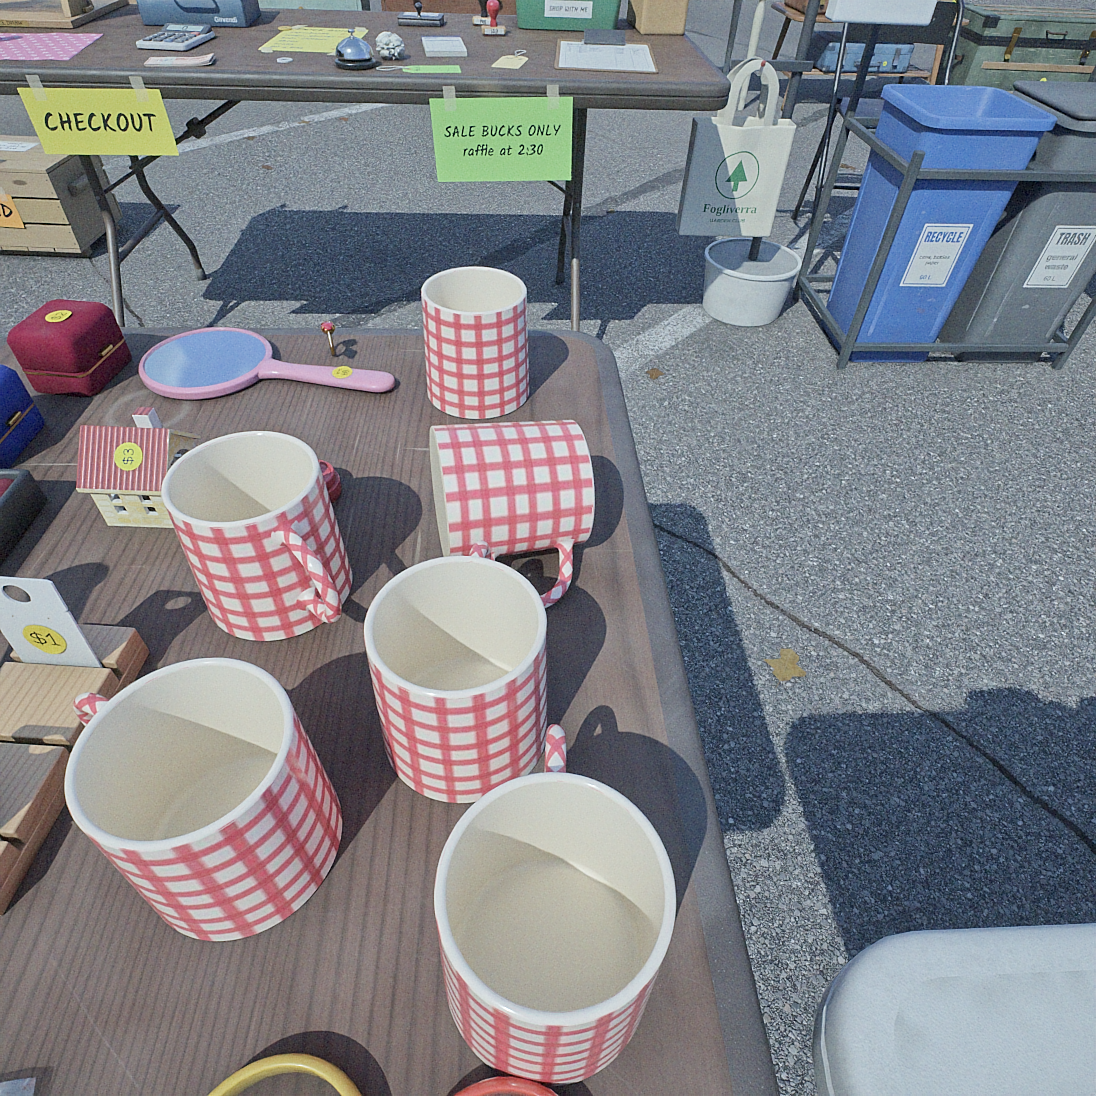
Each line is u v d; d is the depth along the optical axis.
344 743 0.387
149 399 0.610
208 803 0.354
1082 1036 0.301
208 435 0.577
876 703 1.289
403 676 0.397
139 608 0.448
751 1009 0.305
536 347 0.693
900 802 1.156
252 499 0.458
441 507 0.450
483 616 0.389
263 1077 0.279
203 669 0.310
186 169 3.153
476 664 0.418
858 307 1.983
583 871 0.336
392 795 0.367
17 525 0.484
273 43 1.621
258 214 2.815
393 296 2.355
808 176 2.785
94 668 0.387
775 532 1.602
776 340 2.226
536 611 0.338
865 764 1.202
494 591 0.369
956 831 1.124
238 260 2.513
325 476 0.518
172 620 0.443
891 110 1.838
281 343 0.683
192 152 3.318
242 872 0.282
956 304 2.167
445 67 1.506
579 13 1.803
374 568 0.479
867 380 2.074
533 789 0.278
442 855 0.253
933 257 1.909
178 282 2.379
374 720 0.397
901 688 1.313
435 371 0.588
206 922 0.300
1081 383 2.100
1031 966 0.319
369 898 0.331
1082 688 1.326
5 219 2.369
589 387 0.645
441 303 0.603
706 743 1.220
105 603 0.450
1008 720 1.272
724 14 6.484
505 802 0.277
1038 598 1.484
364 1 3.956
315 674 0.418
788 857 1.087
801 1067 0.900
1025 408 1.995
